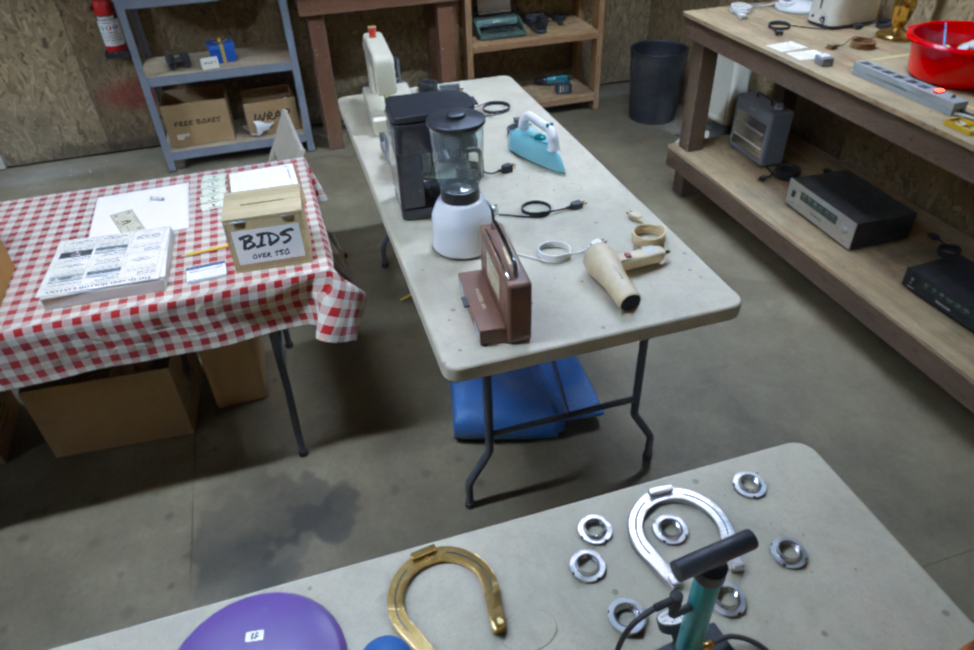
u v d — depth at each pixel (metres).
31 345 1.721
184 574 1.980
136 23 3.976
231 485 2.231
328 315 1.871
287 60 3.973
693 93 3.378
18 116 4.088
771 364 2.615
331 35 4.342
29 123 4.126
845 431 2.337
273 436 2.397
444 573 1.130
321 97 4.101
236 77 4.319
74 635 1.845
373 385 2.588
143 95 4.221
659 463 2.251
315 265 1.877
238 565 1.998
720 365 2.619
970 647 0.822
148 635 1.061
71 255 1.876
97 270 1.812
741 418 2.399
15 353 1.722
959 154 2.051
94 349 1.779
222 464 2.303
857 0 2.874
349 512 2.134
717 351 2.684
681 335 2.768
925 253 2.731
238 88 4.359
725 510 1.211
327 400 2.531
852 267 2.669
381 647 0.952
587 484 2.192
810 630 1.036
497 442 2.344
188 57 3.937
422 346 2.761
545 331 1.623
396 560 1.151
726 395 2.491
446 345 1.593
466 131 1.666
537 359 1.584
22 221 2.124
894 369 2.573
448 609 1.080
